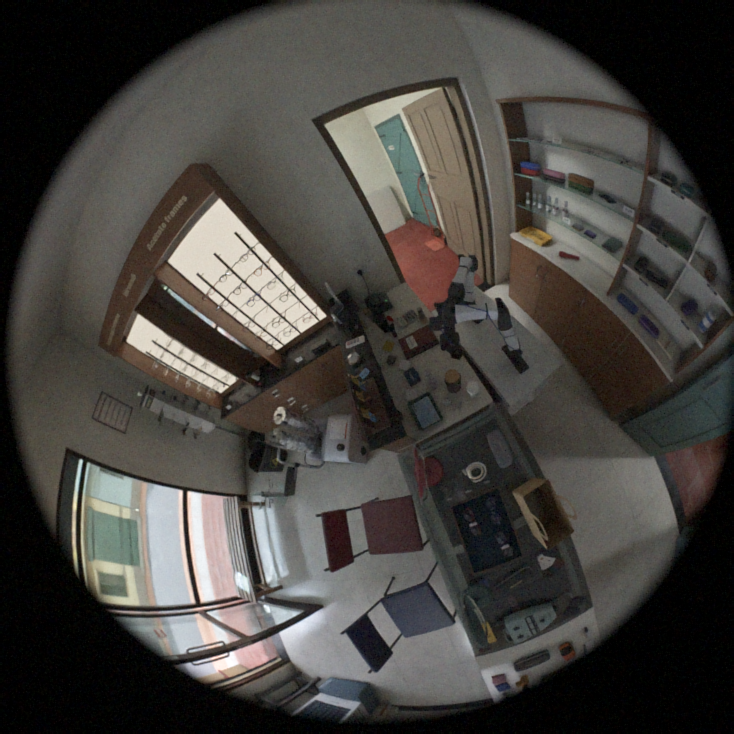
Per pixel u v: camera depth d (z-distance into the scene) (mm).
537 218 1153
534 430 1307
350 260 1497
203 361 1640
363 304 1857
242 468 2357
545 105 351
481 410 997
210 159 629
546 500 503
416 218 3676
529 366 946
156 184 546
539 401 1391
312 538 1567
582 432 1075
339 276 1574
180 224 681
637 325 562
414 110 1105
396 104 1375
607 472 797
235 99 405
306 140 765
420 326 1386
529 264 1319
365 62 409
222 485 1911
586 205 653
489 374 1039
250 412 1995
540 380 882
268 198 969
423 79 526
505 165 1053
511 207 1357
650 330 483
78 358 722
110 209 426
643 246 404
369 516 1162
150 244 651
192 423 1740
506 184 1207
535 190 975
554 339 1451
